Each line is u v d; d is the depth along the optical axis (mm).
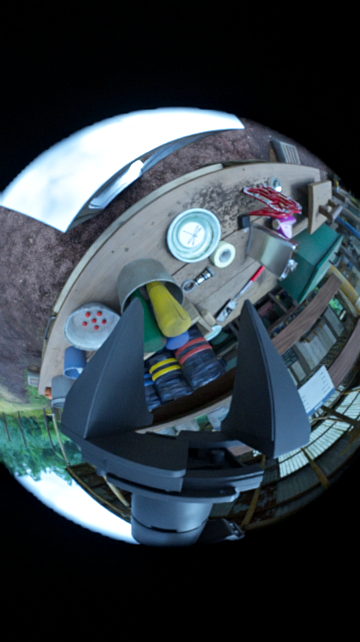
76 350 253
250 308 60
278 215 107
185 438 70
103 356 52
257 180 98
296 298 394
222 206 149
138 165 251
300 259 249
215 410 361
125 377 64
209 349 288
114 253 159
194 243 192
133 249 168
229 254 228
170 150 109
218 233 175
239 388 68
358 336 168
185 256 199
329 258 183
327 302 315
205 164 338
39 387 299
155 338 141
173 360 324
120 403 58
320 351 1841
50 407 2515
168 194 114
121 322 63
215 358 277
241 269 309
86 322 226
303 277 285
